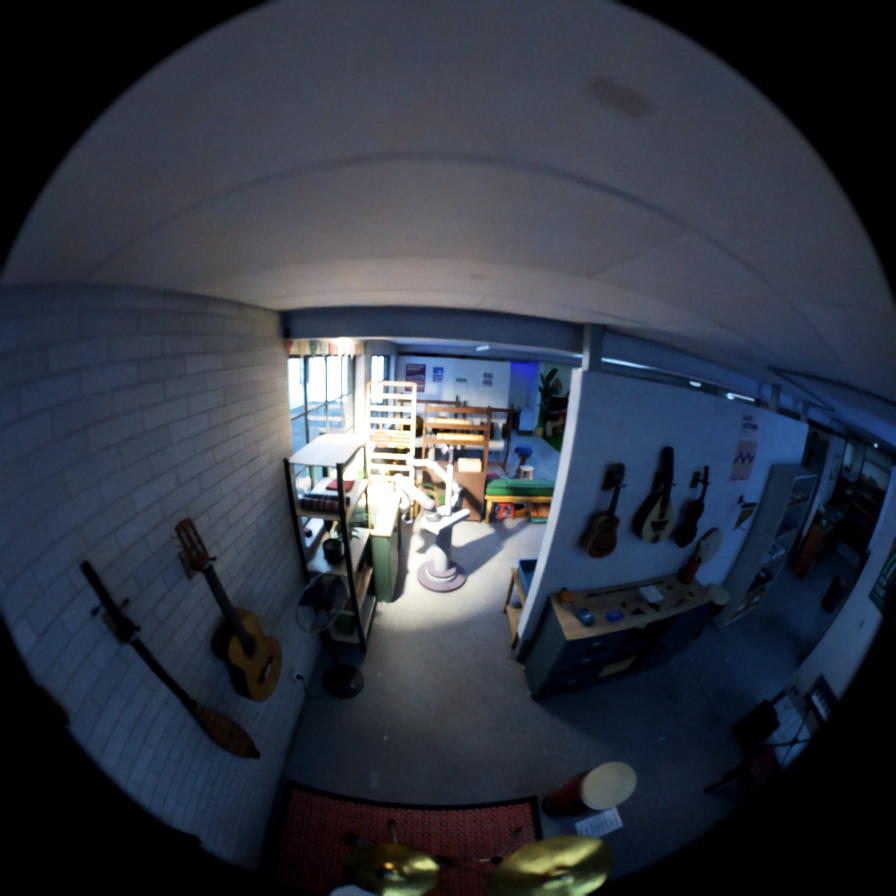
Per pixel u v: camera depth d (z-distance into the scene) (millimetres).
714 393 4089
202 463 886
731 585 1789
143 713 253
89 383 347
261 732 837
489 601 2720
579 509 1566
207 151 133
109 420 437
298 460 1575
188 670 573
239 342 1060
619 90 77
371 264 701
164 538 649
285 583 1534
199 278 570
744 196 117
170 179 144
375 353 3926
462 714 1509
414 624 2388
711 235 240
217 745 491
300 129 158
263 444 1358
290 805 556
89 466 362
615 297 767
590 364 1361
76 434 315
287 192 287
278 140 166
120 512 469
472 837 510
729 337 754
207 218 285
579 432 1439
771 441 1473
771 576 1625
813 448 2903
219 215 291
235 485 1111
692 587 1564
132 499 525
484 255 606
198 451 861
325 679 1663
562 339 1532
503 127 176
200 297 748
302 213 365
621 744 1024
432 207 383
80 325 273
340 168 253
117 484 467
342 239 508
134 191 118
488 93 126
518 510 4588
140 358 532
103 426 415
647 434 1446
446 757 1153
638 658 1599
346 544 1683
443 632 2314
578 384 1398
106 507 415
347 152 220
